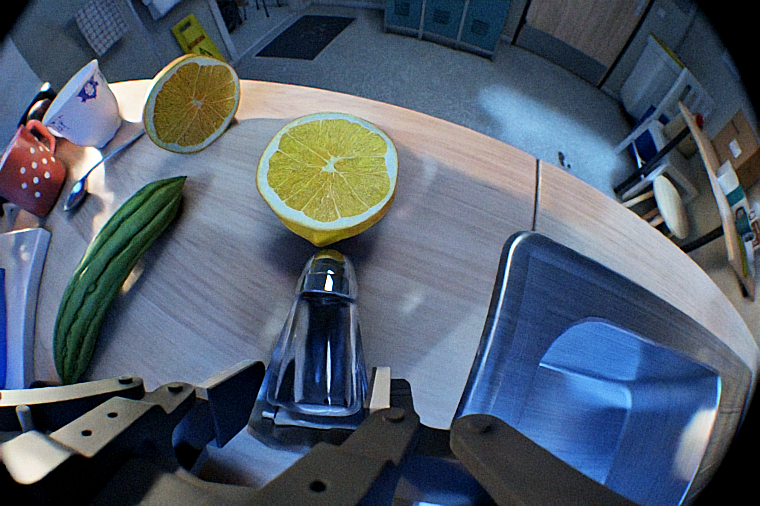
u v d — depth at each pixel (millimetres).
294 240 142
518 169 155
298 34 1729
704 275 120
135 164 170
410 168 155
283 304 131
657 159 799
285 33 1752
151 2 683
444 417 110
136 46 825
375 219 115
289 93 183
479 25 1339
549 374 259
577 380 252
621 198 1171
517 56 1627
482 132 1310
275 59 1608
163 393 54
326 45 1635
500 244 138
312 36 1701
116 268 113
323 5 1965
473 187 150
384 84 1450
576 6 1051
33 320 120
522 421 243
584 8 1020
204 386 66
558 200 147
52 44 338
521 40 1624
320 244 118
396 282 133
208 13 1124
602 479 190
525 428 239
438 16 1402
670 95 655
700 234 713
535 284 127
